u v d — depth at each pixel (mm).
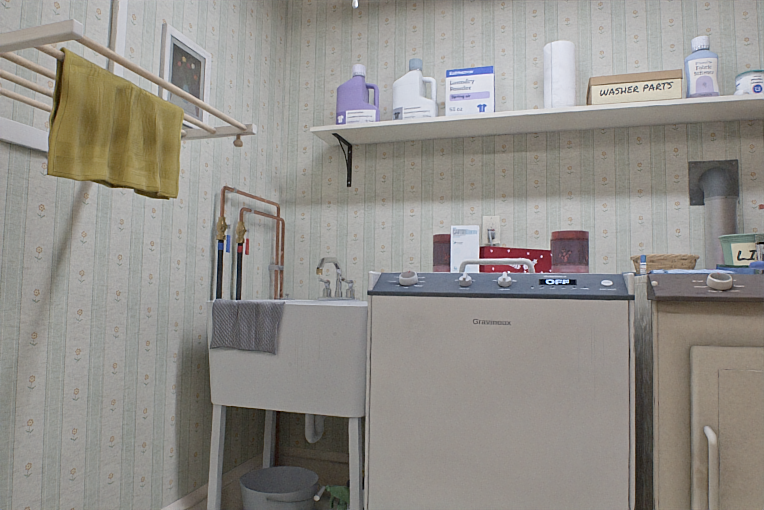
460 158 2209
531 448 1294
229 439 2022
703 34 1965
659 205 1971
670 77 1783
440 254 1688
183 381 1762
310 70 2447
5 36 811
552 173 2095
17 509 1182
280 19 2433
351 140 2278
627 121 1950
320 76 2429
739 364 1157
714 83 1811
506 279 1370
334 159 2378
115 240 1478
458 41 2247
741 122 1907
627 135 2022
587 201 2049
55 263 1290
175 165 1138
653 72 1802
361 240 2313
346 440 2269
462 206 2192
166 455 1676
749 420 1141
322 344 1590
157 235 1645
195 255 1829
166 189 1114
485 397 1335
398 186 2280
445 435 1358
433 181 2236
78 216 1357
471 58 2225
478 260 1486
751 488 1130
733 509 1137
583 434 1261
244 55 2134
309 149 2419
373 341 1432
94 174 924
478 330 1352
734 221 1787
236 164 2079
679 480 1214
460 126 2057
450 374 1365
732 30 1936
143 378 1581
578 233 1532
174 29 1686
